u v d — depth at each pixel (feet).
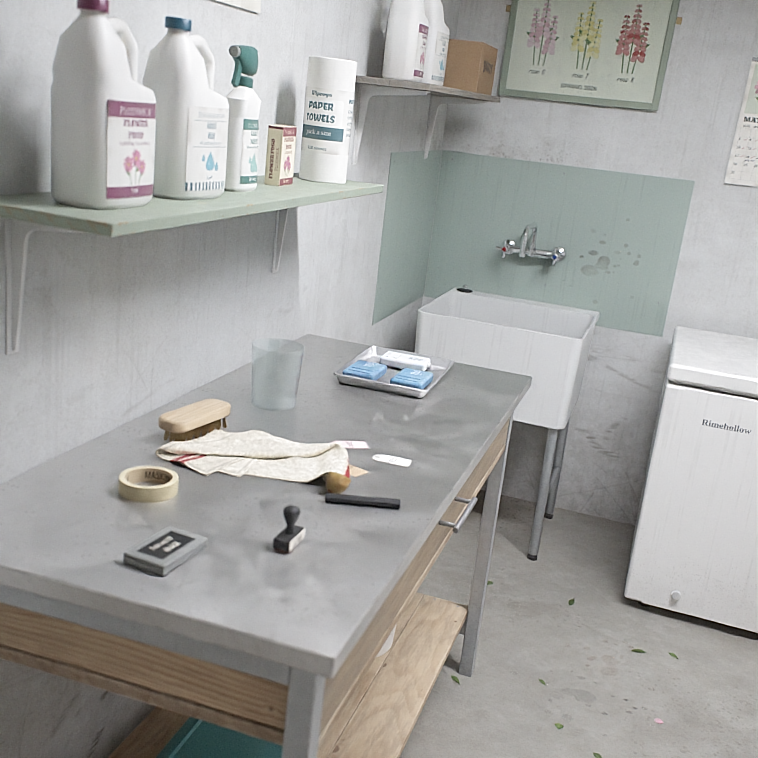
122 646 4.484
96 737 6.705
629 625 10.319
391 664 7.919
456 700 8.658
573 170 12.078
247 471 5.577
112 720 6.876
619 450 12.740
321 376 7.648
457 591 10.581
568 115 11.955
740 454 9.886
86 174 4.552
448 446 6.396
